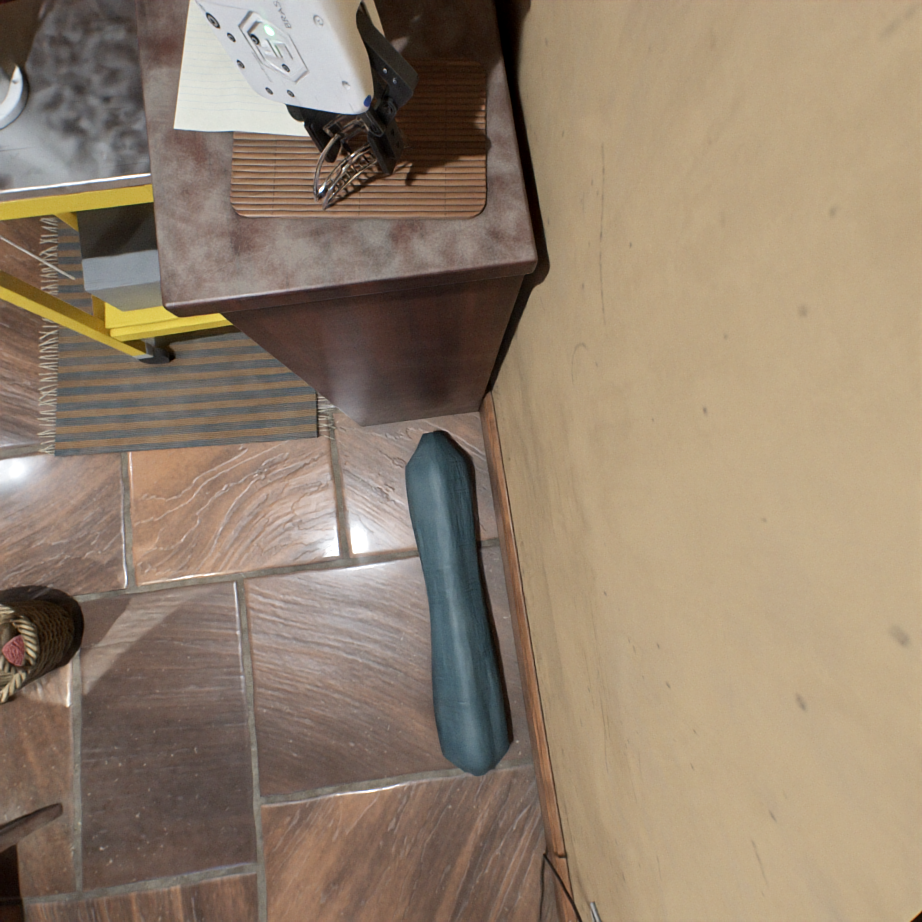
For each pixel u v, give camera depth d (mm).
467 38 418
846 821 171
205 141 406
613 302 303
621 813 463
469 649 1029
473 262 391
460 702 1011
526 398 641
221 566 1141
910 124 117
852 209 134
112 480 1169
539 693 931
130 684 1107
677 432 245
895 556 135
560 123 356
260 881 1056
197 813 1072
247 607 1128
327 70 266
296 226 396
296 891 1050
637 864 437
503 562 1113
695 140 198
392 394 876
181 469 1171
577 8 300
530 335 560
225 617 1125
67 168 579
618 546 359
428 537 1083
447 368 749
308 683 1105
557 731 781
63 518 1157
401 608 1128
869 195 128
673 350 237
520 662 1047
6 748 1090
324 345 571
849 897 174
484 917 1044
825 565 160
